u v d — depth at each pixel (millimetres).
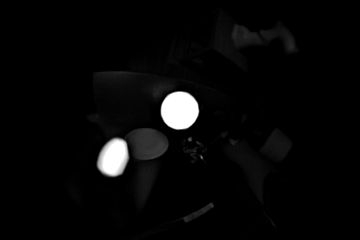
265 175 298
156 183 225
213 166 350
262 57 924
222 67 1003
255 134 483
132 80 132
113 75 106
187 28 531
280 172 298
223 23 210
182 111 97
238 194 131
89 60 288
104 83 103
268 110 1086
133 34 389
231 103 309
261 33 131
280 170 317
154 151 250
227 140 515
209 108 269
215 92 241
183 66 807
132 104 158
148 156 239
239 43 284
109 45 335
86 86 318
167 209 154
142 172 245
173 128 249
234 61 388
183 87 190
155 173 259
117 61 482
